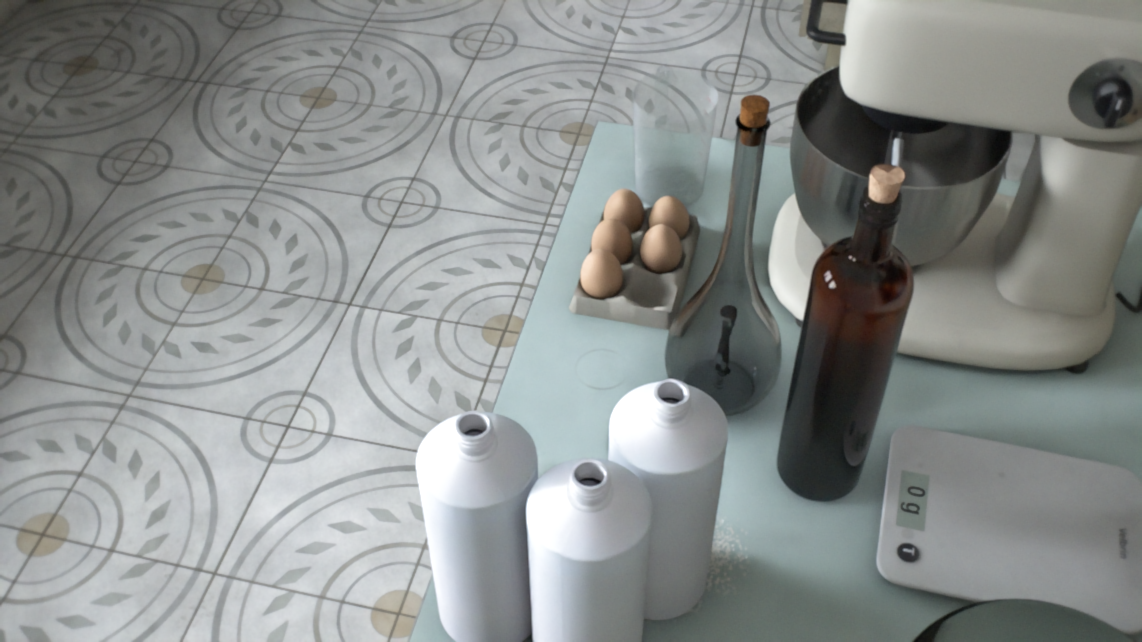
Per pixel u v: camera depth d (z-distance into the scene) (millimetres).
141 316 2275
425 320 2265
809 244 1231
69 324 2261
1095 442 1099
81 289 2326
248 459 2041
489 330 2247
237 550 1916
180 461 2039
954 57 995
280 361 2195
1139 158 1031
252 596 1858
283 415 2108
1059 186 1072
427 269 2360
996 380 1151
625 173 1366
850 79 1049
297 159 2598
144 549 1917
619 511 793
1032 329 1148
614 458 856
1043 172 1084
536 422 1118
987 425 1113
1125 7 966
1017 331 1146
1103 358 1170
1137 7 966
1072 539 1005
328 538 1932
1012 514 1023
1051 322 1154
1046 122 1018
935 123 1072
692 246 1268
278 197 2512
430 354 2206
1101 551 997
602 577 797
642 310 1194
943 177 1228
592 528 785
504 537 842
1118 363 1166
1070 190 1070
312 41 2913
